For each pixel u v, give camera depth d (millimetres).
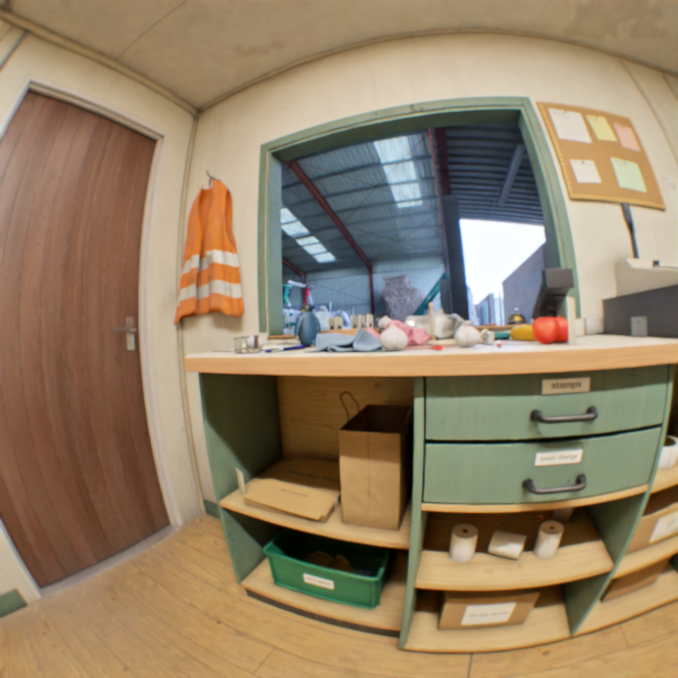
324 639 610
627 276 543
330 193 11529
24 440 602
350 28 842
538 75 694
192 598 730
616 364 340
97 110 753
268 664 482
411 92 904
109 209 985
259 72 1103
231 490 838
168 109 1125
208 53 882
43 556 491
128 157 1024
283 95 1113
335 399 1050
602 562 353
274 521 708
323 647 574
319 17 764
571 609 402
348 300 19374
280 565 781
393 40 901
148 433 1183
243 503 778
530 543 537
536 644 360
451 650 453
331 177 10496
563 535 518
